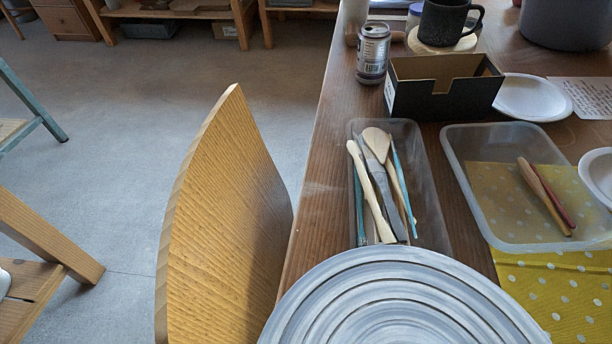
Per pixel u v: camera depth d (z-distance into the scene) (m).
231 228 0.425
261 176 0.535
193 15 2.232
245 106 0.469
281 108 1.873
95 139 1.745
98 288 1.171
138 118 1.859
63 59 2.386
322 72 2.126
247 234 0.473
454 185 0.488
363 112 0.619
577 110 0.596
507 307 0.235
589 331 0.344
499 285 0.382
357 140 0.521
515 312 0.232
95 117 1.881
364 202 0.451
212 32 2.606
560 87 0.616
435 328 0.227
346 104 0.638
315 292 0.248
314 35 2.500
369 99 0.647
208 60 2.294
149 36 2.549
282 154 1.611
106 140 1.736
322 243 0.429
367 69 0.647
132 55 2.388
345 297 0.244
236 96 0.445
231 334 0.342
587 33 0.685
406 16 0.903
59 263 1.041
